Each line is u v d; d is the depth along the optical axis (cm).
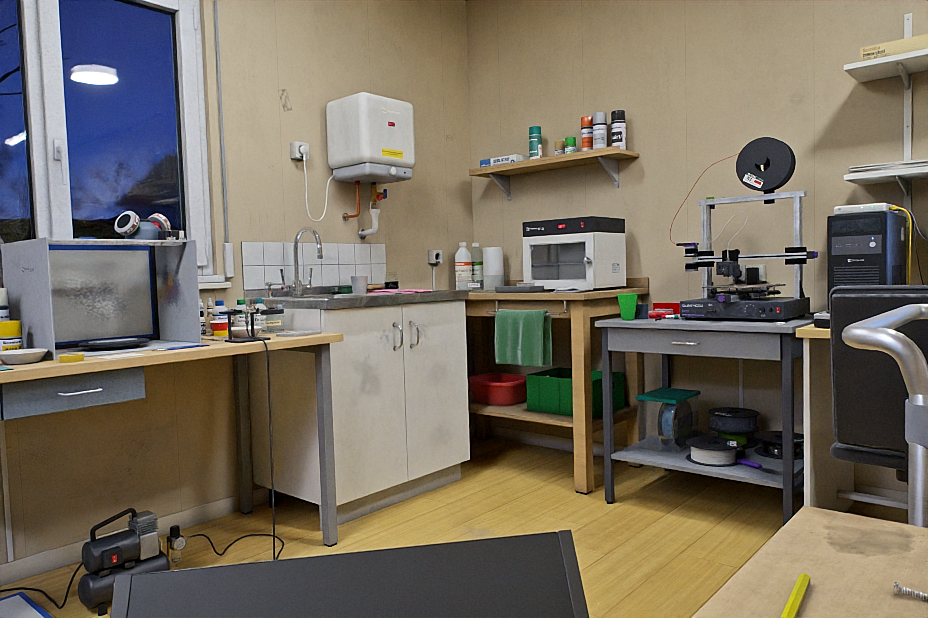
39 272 185.9
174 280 222.5
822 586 44.8
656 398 276.7
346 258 323.5
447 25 376.3
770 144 255.4
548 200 359.8
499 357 300.9
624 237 320.3
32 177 229.2
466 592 78.1
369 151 296.7
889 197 259.1
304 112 305.7
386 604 76.4
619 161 331.6
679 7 307.6
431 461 293.7
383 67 341.1
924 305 95.1
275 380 272.2
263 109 290.0
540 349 287.7
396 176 311.0
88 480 239.3
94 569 197.0
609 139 334.4
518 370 379.7
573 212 350.3
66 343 210.8
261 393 279.5
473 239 395.2
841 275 229.9
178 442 263.7
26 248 191.6
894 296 167.7
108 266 219.8
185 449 265.8
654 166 320.0
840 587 44.6
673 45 310.4
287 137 299.2
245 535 254.7
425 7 363.1
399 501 287.8
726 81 296.0
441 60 373.0
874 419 174.9
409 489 292.2
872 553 49.6
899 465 176.4
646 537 242.6
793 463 231.6
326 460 240.4
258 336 238.5
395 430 277.4
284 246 297.4
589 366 289.9
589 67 339.1
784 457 231.6
